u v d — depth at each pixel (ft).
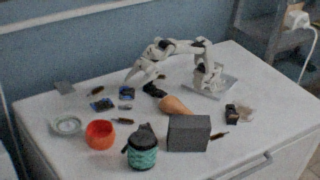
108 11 4.715
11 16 3.960
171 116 3.909
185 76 5.084
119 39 5.113
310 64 7.320
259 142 4.337
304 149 5.132
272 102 4.907
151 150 3.590
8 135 4.973
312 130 4.769
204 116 3.974
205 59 4.368
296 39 6.063
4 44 4.120
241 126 4.500
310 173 7.592
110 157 3.881
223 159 4.075
